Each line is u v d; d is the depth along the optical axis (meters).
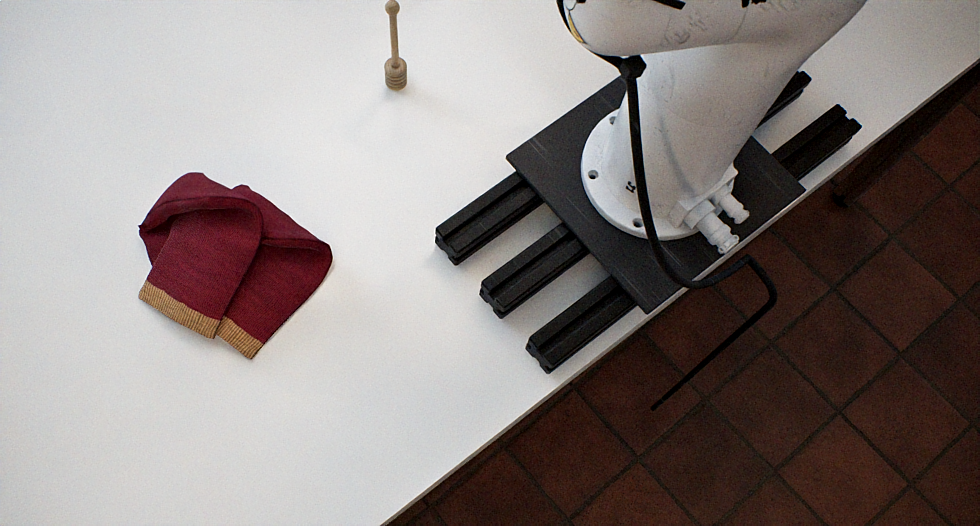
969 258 1.631
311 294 0.753
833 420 1.533
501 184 0.758
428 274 0.763
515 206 0.751
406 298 0.756
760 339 1.577
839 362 1.565
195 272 0.729
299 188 0.788
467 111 0.814
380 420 0.723
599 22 0.479
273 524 0.696
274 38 0.837
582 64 0.832
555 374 0.737
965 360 1.569
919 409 1.540
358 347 0.742
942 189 1.675
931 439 1.524
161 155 0.797
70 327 0.745
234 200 0.715
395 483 0.707
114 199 0.782
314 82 0.822
